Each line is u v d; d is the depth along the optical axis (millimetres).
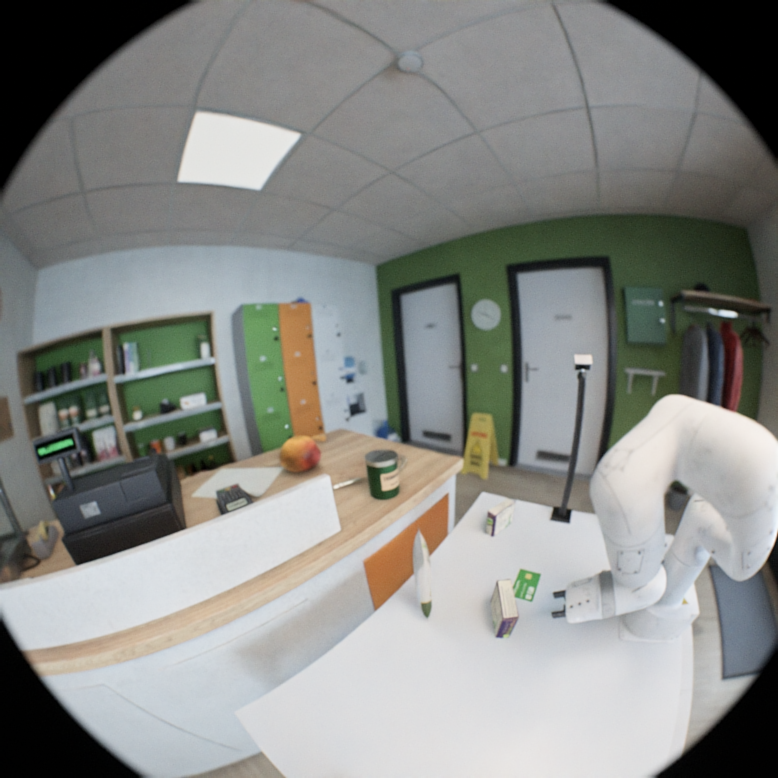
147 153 373
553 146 754
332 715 165
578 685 148
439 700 192
